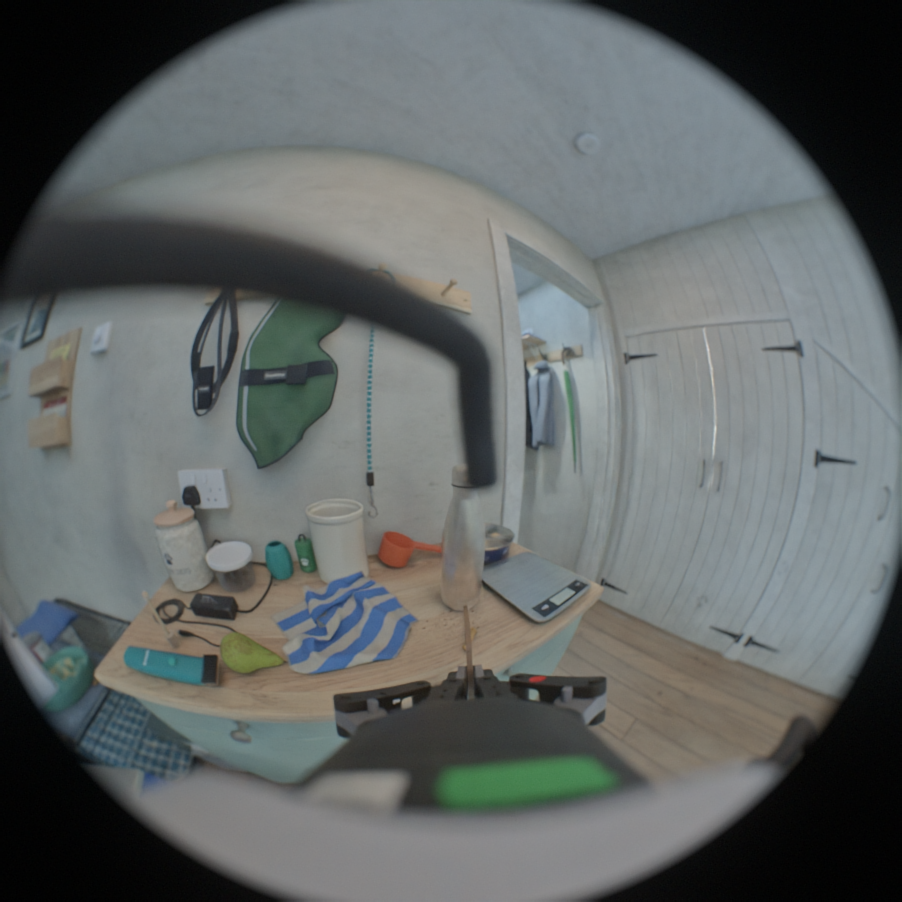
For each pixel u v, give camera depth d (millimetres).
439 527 641
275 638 223
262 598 302
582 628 958
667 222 357
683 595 605
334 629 264
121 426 193
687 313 565
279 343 370
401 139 306
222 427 376
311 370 399
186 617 161
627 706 318
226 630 190
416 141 324
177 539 223
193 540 261
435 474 621
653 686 339
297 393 406
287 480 461
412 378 570
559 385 1547
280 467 452
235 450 397
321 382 416
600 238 768
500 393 691
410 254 520
